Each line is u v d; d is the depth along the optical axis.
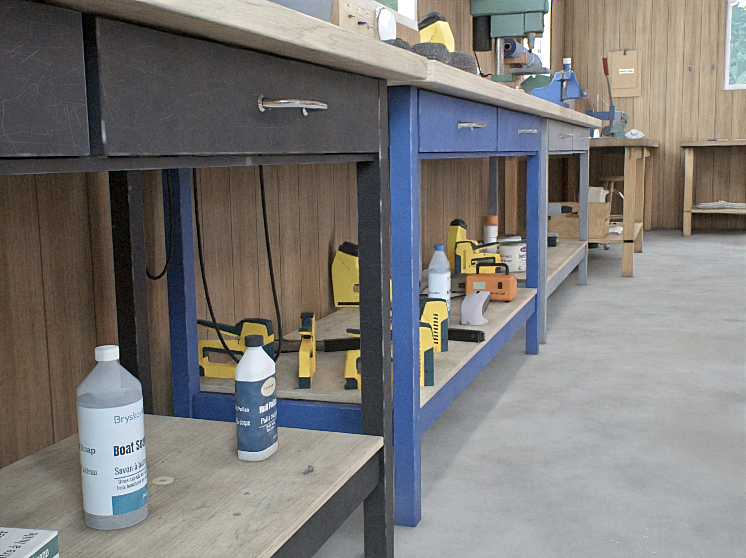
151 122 0.825
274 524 1.170
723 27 7.683
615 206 8.195
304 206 2.632
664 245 6.743
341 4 2.549
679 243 6.868
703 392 2.656
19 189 1.496
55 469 1.393
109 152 0.766
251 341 1.405
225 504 1.241
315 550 1.270
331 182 2.830
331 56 1.127
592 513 1.785
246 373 1.389
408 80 1.515
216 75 0.937
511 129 2.562
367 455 1.450
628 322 3.756
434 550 1.631
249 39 0.950
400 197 1.647
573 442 2.222
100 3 0.714
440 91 1.798
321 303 2.781
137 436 1.166
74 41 0.718
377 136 1.438
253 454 1.406
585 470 2.025
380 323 1.502
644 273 5.236
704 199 7.928
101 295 1.717
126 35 0.784
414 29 3.680
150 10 0.752
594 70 8.092
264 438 1.413
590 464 2.064
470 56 1.898
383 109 1.469
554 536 1.681
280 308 2.494
